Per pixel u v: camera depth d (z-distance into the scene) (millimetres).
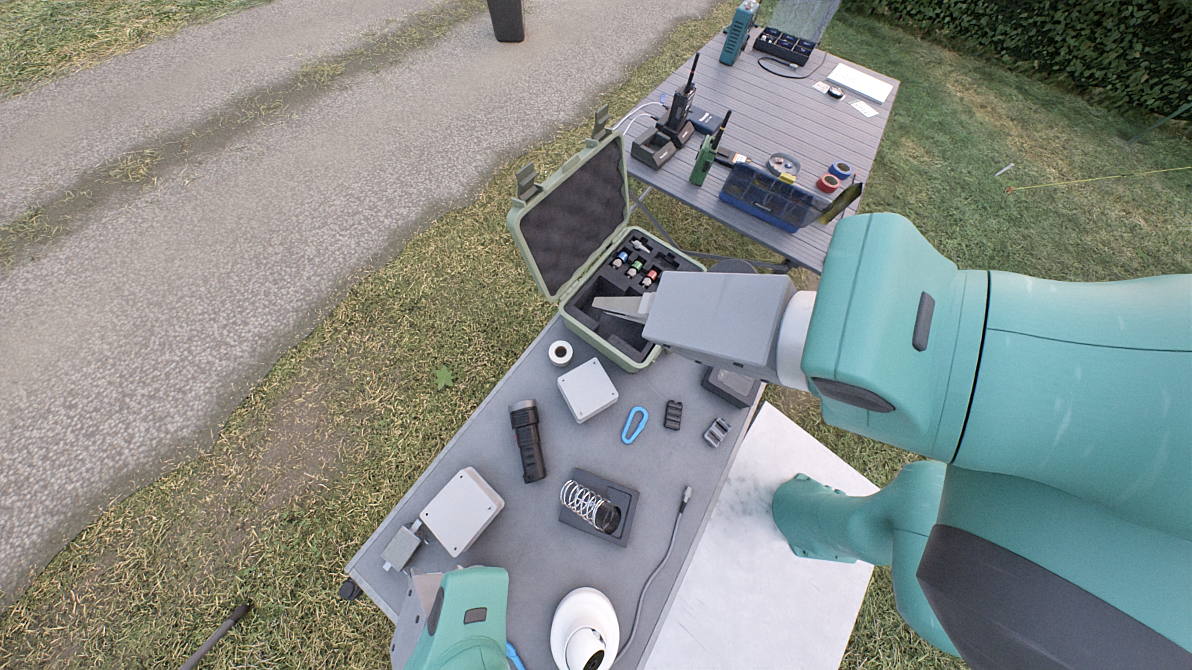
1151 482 80
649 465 595
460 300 1382
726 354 175
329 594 905
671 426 617
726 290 190
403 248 1486
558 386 639
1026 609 116
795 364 161
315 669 830
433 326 1318
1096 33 2343
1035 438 97
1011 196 1982
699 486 584
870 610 975
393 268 1428
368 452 1088
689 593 657
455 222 1578
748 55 1111
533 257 537
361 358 1236
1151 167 2302
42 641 795
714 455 610
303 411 1131
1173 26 2129
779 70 1077
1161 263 1810
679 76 1012
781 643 627
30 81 1888
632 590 507
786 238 722
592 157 545
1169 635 95
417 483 555
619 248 720
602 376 618
